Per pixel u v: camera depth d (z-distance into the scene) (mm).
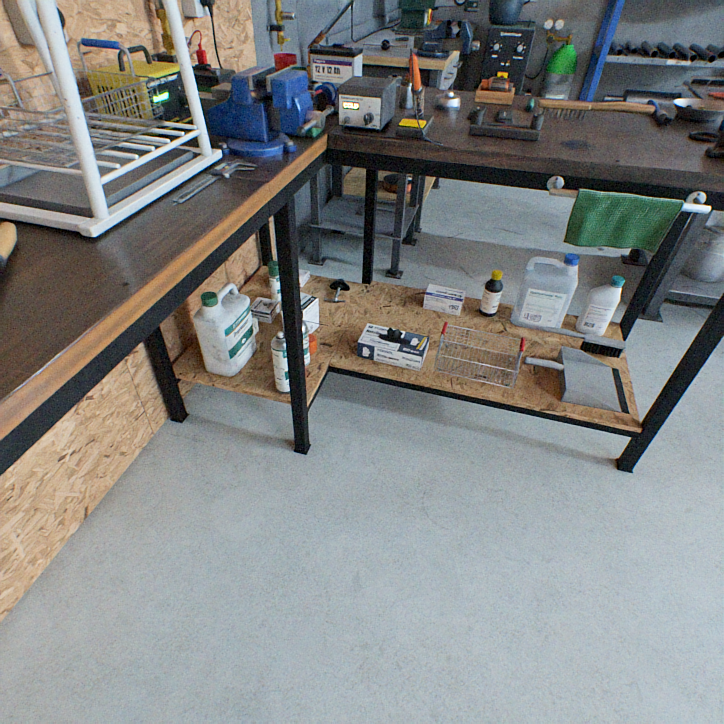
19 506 1188
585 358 1702
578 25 3386
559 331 1745
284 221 1078
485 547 1388
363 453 1635
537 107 1419
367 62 2442
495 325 1881
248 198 864
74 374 549
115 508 1456
